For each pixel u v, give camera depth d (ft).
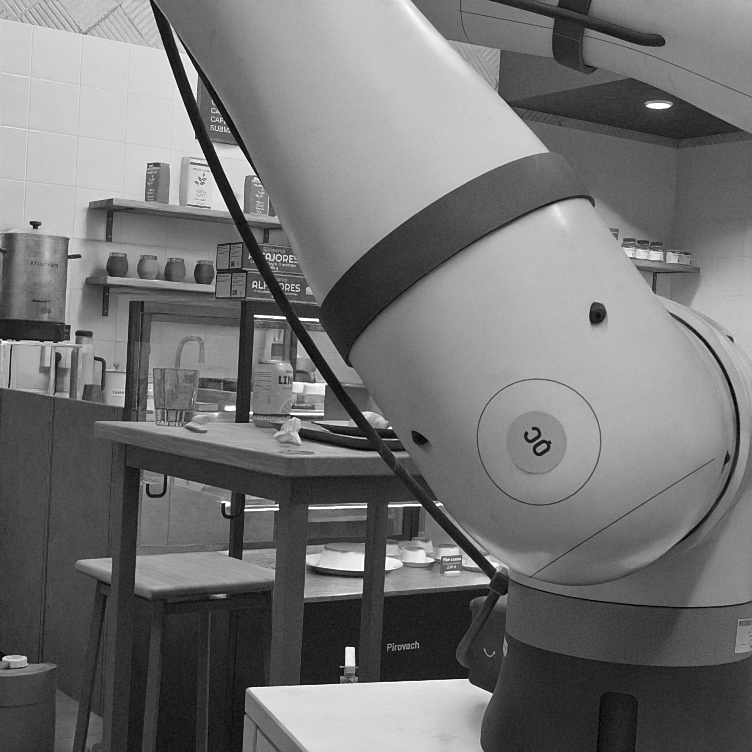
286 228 1.845
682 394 1.659
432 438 1.707
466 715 2.575
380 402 1.793
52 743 10.926
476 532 1.726
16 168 16.397
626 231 22.533
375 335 1.725
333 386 2.343
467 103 1.749
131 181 17.285
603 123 21.991
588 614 2.185
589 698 2.179
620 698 2.189
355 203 1.713
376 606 7.972
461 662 2.681
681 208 23.061
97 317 17.109
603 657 2.173
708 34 2.187
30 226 16.537
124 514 6.963
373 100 1.730
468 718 2.554
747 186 21.876
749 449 1.950
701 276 22.637
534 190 1.693
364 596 8.003
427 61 1.771
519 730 2.247
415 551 11.988
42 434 13.177
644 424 1.612
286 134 1.782
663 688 2.159
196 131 2.225
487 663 2.580
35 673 10.676
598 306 1.650
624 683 2.163
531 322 1.634
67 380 16.918
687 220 22.938
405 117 1.717
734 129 21.898
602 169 22.137
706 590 2.171
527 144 1.759
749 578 2.240
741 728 2.223
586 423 1.605
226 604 8.020
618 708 2.190
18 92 16.363
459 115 1.730
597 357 1.627
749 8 2.147
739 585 2.214
